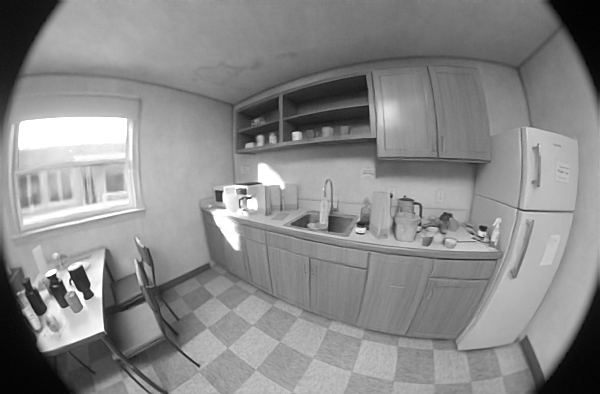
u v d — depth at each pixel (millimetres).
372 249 838
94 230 683
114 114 776
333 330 1035
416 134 862
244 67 1251
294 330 1052
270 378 615
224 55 1016
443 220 817
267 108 1693
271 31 828
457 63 774
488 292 483
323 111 1193
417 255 712
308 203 1688
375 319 883
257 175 2033
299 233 1073
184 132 1531
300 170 1705
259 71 1357
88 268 436
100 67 450
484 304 481
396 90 871
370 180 1363
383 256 822
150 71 873
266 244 1294
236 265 1594
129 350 274
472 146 677
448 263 633
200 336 854
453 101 691
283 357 793
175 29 565
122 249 924
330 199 1580
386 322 843
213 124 1875
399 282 789
